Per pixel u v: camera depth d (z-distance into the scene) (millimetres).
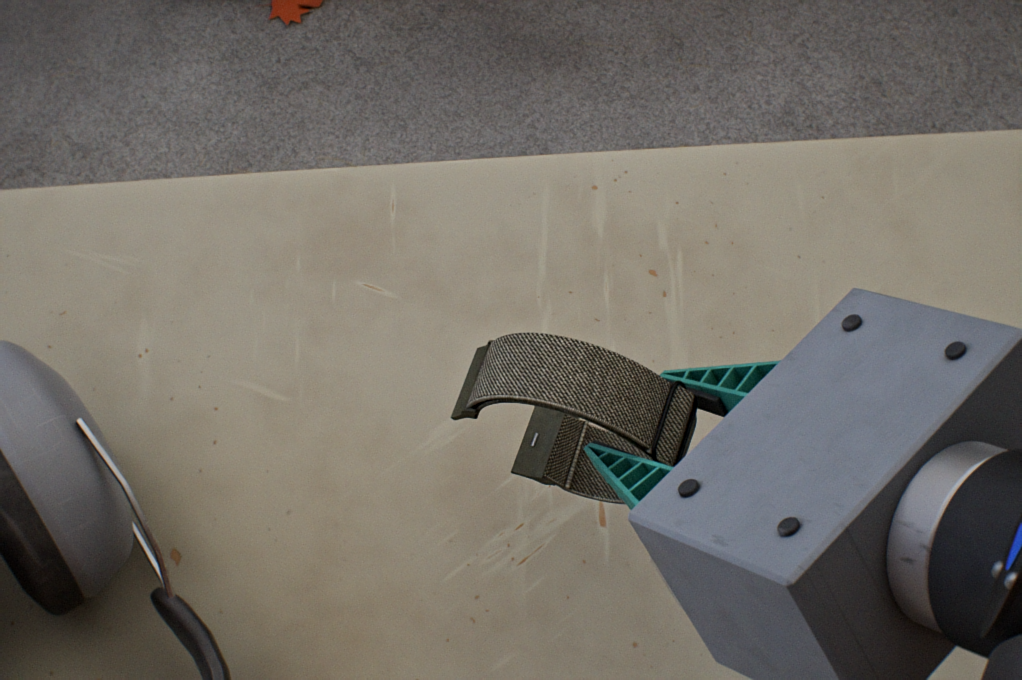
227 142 1696
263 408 763
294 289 787
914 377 564
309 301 784
